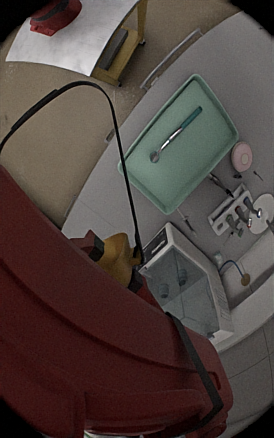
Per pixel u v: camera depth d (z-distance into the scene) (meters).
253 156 0.371
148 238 0.519
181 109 0.326
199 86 0.292
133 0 0.217
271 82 0.234
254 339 0.360
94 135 1.197
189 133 0.356
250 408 0.182
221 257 0.547
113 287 0.073
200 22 0.630
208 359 0.085
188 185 0.425
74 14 0.217
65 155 1.266
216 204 0.457
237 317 0.434
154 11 0.616
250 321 0.382
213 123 0.337
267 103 0.277
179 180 0.420
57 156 1.264
